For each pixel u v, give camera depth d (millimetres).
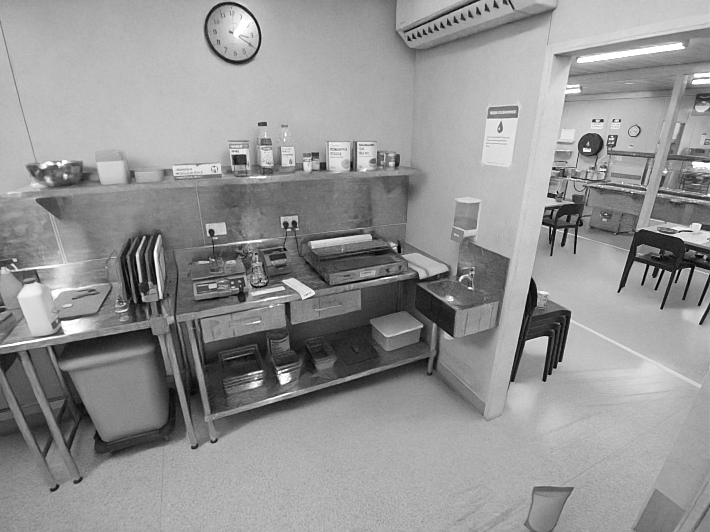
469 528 1597
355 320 2892
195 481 1812
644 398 2384
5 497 1674
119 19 1661
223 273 1916
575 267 4774
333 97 2223
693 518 1207
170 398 2218
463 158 2090
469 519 1637
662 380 2557
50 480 1699
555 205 5184
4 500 1659
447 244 2352
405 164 2602
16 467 1839
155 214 2022
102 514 1626
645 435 2081
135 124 1837
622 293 3994
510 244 1861
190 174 1831
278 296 1879
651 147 7369
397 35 2257
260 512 1666
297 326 2680
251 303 1818
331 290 1994
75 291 1888
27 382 2020
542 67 1532
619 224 6228
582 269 4704
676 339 3078
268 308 1864
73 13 1580
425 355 2542
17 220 1752
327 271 1983
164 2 1712
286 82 2080
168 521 1611
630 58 4287
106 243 1964
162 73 1811
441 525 1612
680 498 1355
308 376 2297
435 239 2467
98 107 1745
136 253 1692
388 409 2319
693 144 8042
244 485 1798
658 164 4858
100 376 1716
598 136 8291
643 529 1506
